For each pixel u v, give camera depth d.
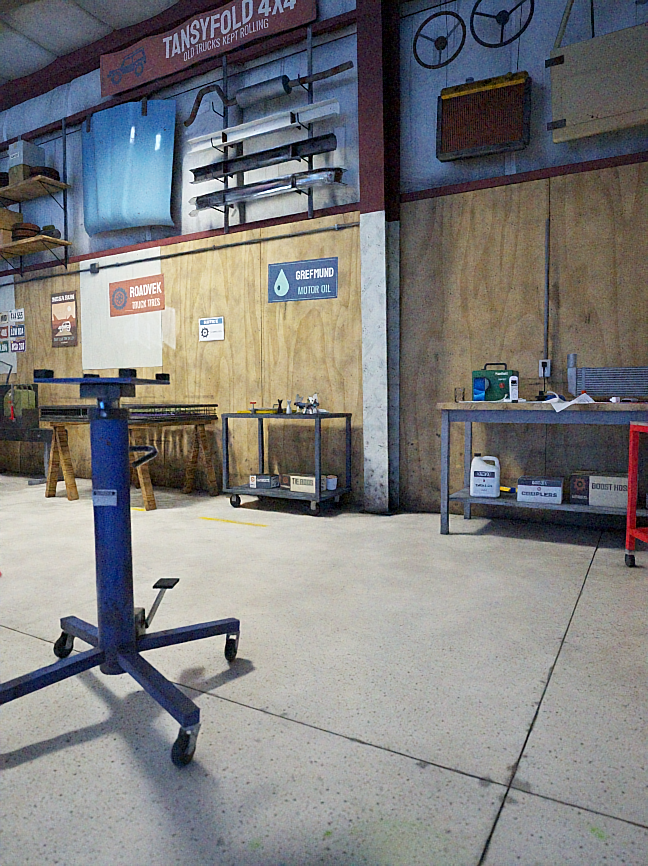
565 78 3.761
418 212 4.429
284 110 5.108
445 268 4.355
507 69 4.176
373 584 2.792
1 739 1.506
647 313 3.722
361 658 1.995
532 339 4.083
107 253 6.106
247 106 5.021
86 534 3.836
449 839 1.160
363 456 4.788
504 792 1.300
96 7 5.452
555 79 3.796
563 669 1.896
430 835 1.172
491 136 4.038
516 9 4.119
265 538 3.721
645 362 3.746
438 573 2.960
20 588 2.733
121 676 1.864
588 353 3.910
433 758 1.431
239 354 5.340
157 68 5.613
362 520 4.255
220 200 5.151
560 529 3.920
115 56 5.875
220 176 5.138
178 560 3.218
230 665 1.945
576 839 1.152
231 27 5.154
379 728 1.566
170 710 1.439
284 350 5.099
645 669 1.885
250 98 4.922
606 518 3.920
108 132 5.671
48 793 1.297
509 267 4.128
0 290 7.070
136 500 5.123
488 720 1.599
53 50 6.165
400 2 4.394
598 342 3.876
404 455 4.612
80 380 1.486
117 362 6.131
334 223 4.782
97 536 1.644
